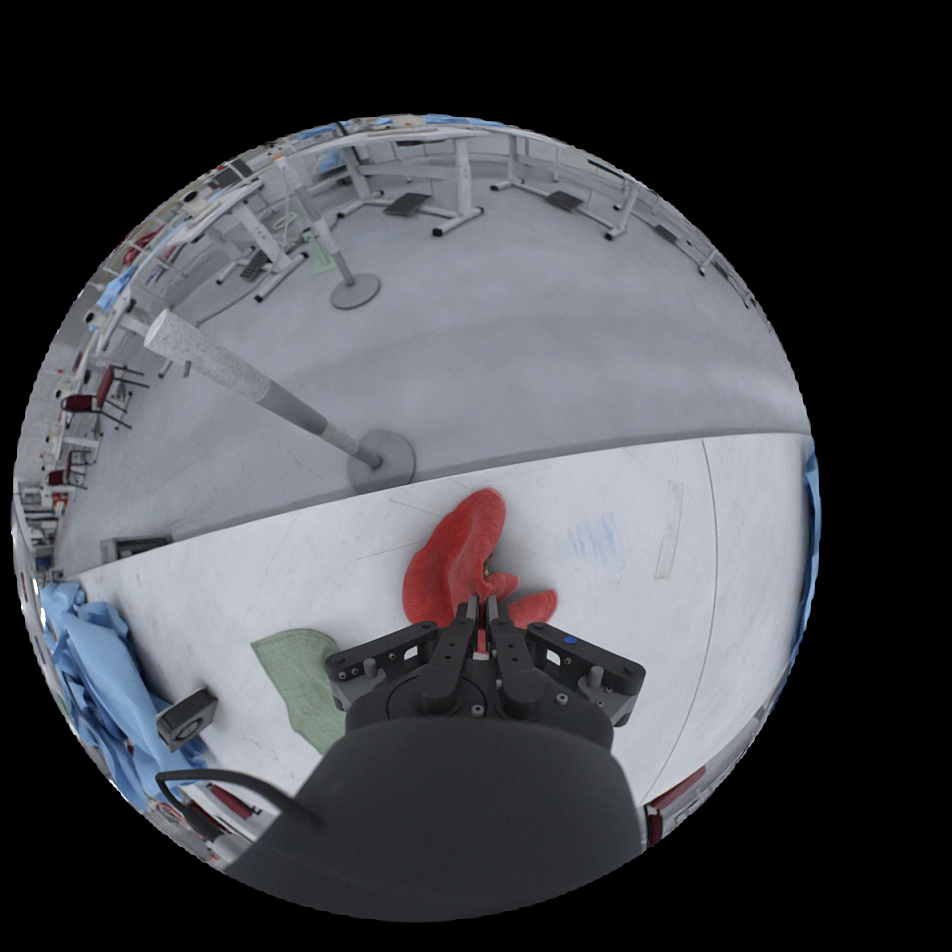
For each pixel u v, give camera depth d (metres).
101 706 0.193
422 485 0.228
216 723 0.300
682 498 0.181
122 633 0.328
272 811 0.300
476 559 0.157
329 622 0.246
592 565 0.202
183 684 0.313
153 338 0.132
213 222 0.448
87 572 0.452
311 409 0.456
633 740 0.183
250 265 1.126
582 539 0.204
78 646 0.183
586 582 0.203
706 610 0.171
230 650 0.277
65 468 1.480
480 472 0.219
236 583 0.269
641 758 0.177
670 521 0.185
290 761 0.270
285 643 0.255
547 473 0.209
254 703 0.274
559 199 0.722
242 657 0.273
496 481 0.217
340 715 0.247
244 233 0.773
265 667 0.264
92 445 1.608
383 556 0.235
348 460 1.022
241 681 0.276
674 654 0.180
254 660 0.269
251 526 0.262
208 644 0.286
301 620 0.252
